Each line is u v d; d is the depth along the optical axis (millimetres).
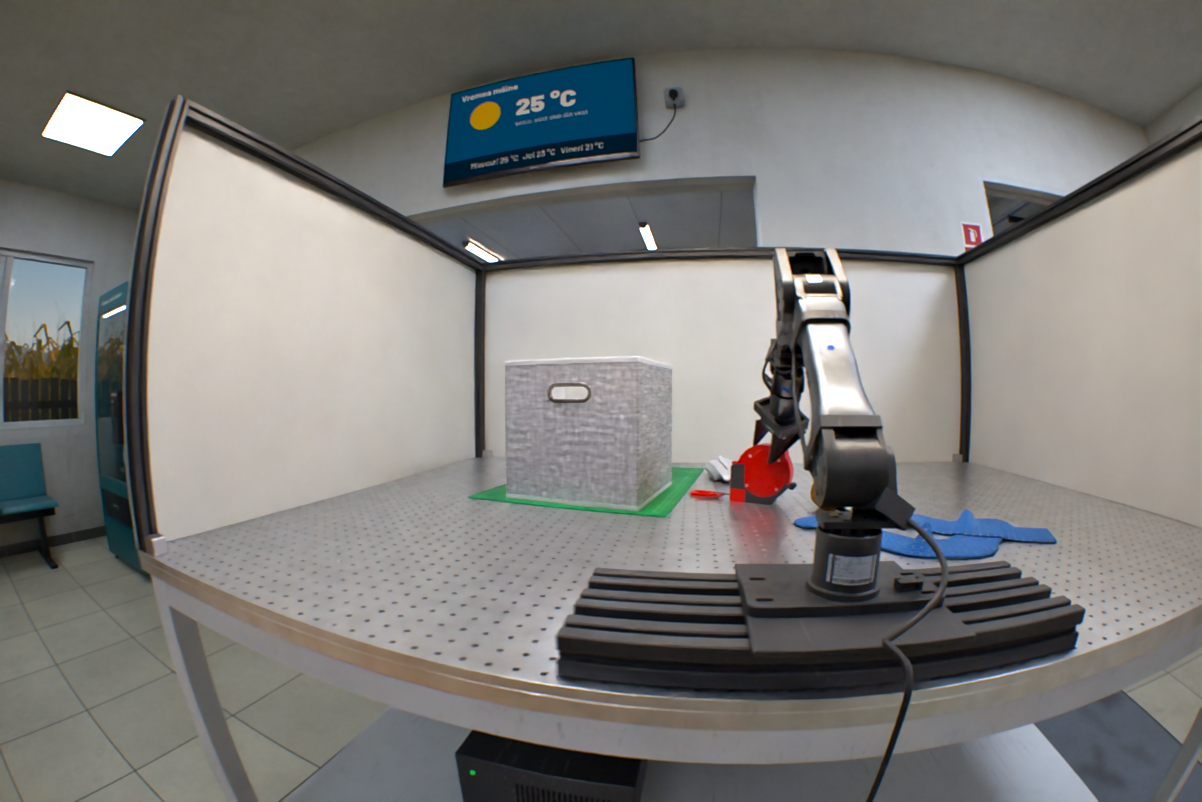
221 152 610
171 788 696
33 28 535
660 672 326
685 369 1544
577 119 1840
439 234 5746
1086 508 584
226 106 1776
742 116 1719
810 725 286
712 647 317
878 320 1379
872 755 281
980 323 1192
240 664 1433
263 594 444
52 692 771
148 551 485
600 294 1605
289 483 840
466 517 854
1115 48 679
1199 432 324
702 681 318
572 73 1839
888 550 576
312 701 1317
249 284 727
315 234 888
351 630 399
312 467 909
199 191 583
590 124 1826
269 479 788
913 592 328
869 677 286
